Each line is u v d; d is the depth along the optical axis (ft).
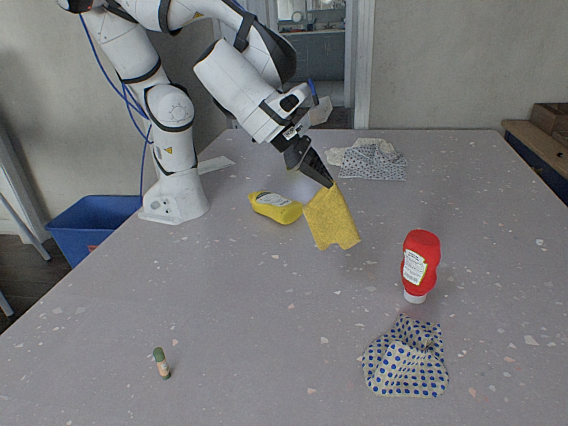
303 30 21.511
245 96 1.980
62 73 6.462
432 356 2.053
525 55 5.297
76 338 2.366
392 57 5.566
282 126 2.057
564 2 4.919
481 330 2.235
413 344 2.083
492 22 5.153
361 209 3.596
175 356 2.198
